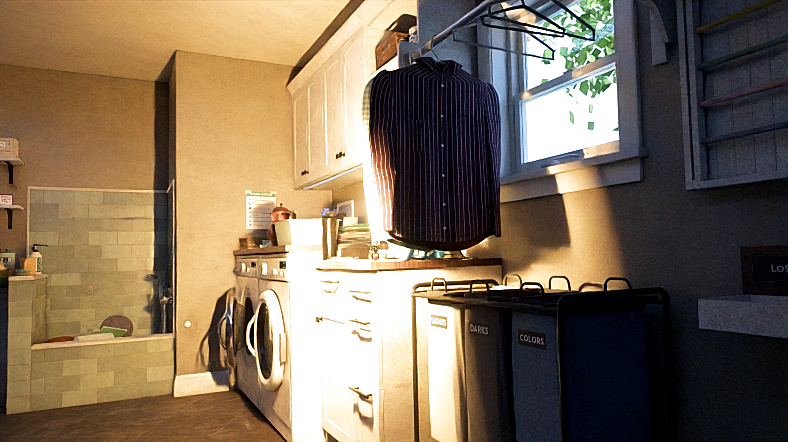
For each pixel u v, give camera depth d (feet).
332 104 11.091
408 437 6.969
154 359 12.465
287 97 13.890
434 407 6.652
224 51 12.926
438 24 8.053
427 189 6.735
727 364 4.857
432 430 6.679
